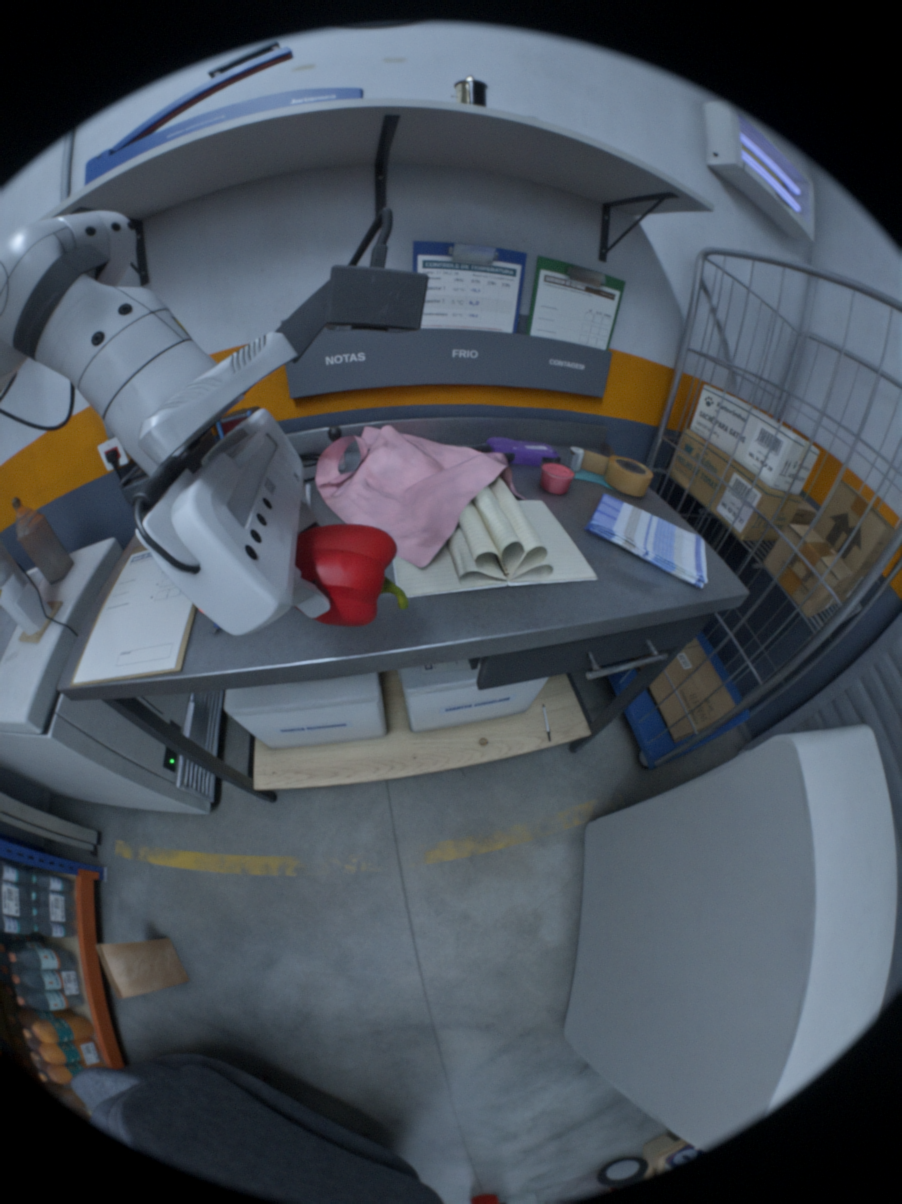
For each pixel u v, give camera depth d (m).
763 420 0.434
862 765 0.214
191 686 0.364
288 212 0.286
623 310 0.508
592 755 1.141
